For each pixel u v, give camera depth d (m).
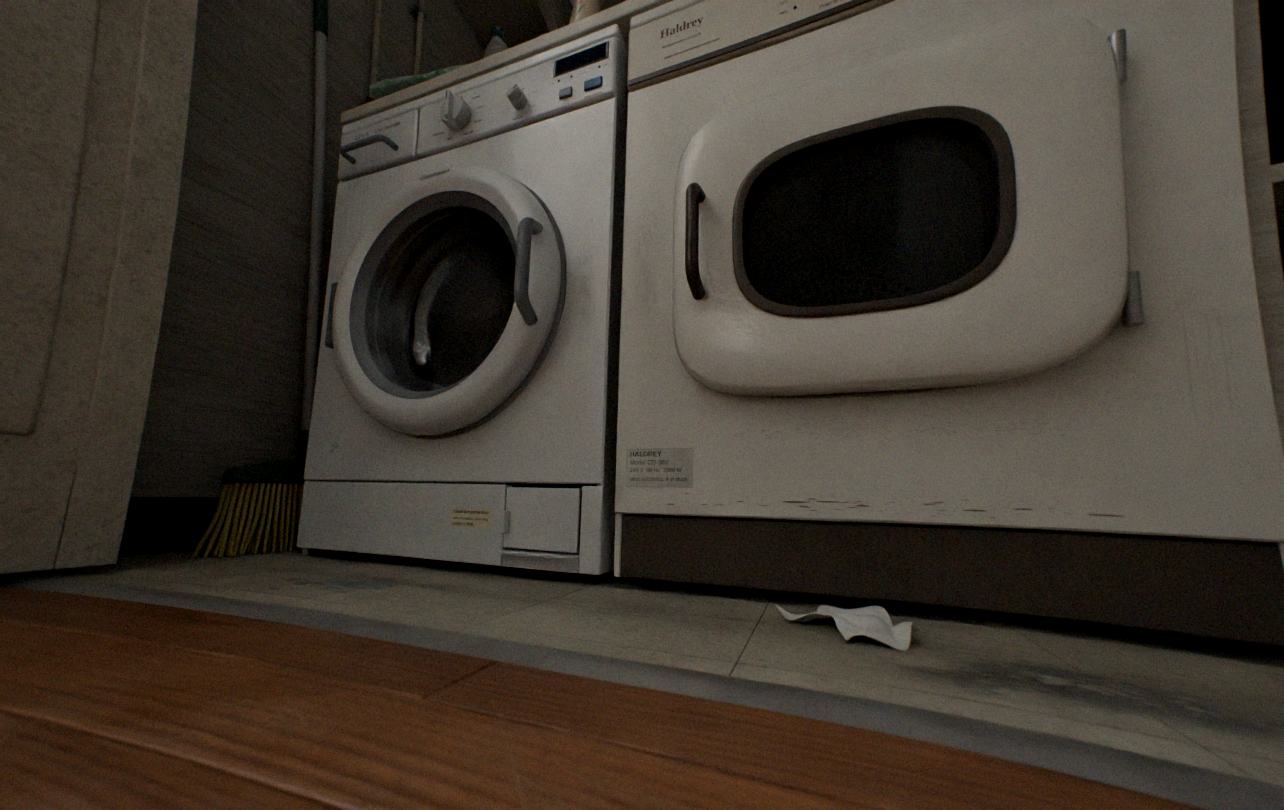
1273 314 0.450
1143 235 0.464
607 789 0.191
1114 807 0.200
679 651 0.364
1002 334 0.460
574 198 0.719
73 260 0.652
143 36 0.723
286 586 0.574
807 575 0.534
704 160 0.604
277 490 0.909
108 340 0.665
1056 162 0.465
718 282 0.574
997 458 0.479
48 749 0.226
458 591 0.570
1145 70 0.484
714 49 0.658
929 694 0.295
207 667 0.318
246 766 0.205
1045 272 0.455
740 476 0.571
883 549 0.510
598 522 0.633
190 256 0.920
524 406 0.700
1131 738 0.257
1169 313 0.450
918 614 0.517
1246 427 0.423
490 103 0.805
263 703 0.264
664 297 0.640
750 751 0.223
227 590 0.547
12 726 0.248
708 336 0.570
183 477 0.898
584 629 0.419
